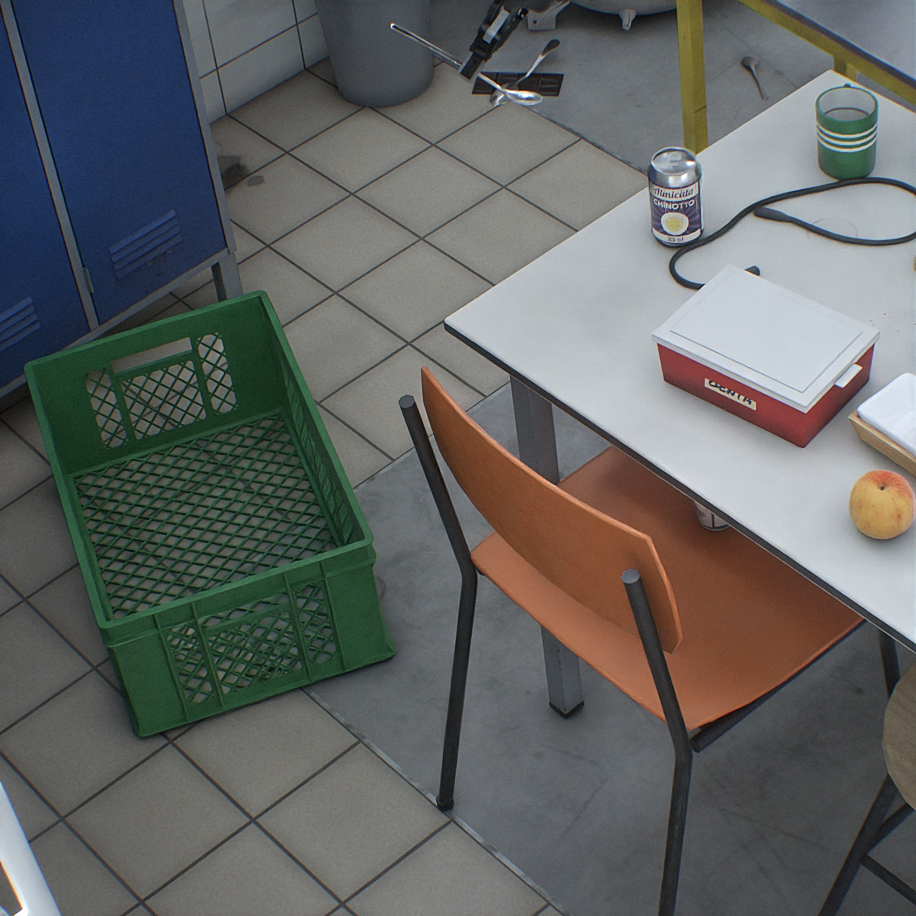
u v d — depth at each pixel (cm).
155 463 354.4
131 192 349.9
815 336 239.9
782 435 239.5
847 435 239.2
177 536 342.2
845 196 269.1
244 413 358.4
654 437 242.0
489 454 237.3
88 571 303.9
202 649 306.4
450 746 291.4
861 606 222.1
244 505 345.3
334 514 334.5
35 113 327.9
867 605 221.6
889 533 224.8
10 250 338.2
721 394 242.2
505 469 236.0
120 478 352.5
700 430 242.1
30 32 319.3
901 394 237.9
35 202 336.9
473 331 257.6
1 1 312.6
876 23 298.1
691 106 337.6
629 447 241.9
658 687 237.8
